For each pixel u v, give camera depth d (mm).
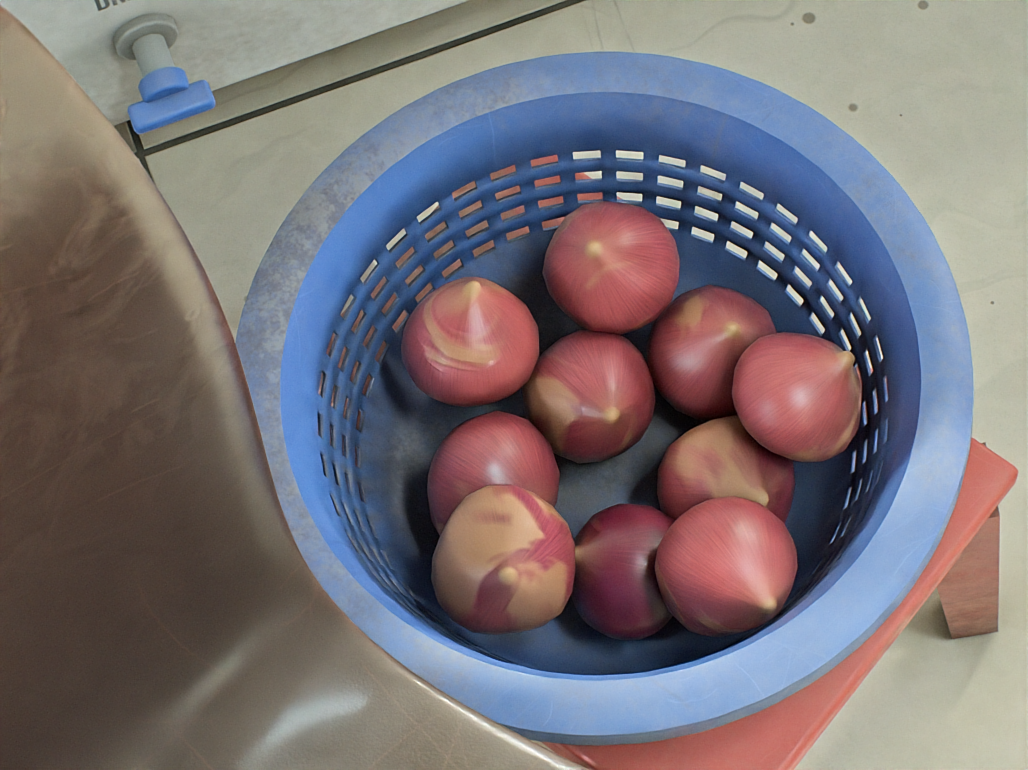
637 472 1266
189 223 1571
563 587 1172
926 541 1132
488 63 1598
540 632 1238
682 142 1234
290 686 1011
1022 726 1425
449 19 1611
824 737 1430
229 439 932
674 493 1208
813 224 1221
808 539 1238
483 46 1603
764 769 1211
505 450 1203
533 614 1169
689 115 1221
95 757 979
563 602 1177
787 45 1589
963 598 1376
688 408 1240
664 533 1194
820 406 1181
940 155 1556
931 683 1437
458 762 1011
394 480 1264
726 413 1240
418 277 1266
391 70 1601
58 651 939
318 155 1583
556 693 1114
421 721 1016
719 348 1220
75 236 797
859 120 1568
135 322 844
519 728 1115
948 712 1431
